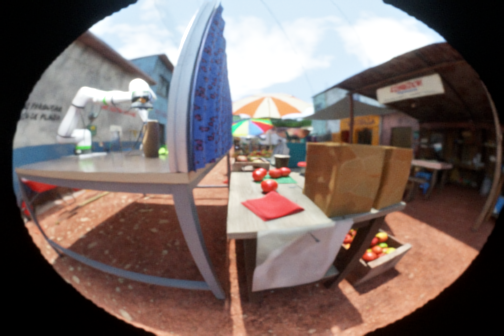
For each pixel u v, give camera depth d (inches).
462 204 41.73
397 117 158.55
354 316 9.62
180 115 10.07
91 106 70.46
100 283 11.34
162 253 29.75
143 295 13.64
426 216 42.43
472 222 22.97
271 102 180.40
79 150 27.02
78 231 26.80
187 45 8.50
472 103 36.35
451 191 65.09
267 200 16.40
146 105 24.30
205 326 9.07
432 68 31.06
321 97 346.33
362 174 12.09
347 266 17.19
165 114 215.78
